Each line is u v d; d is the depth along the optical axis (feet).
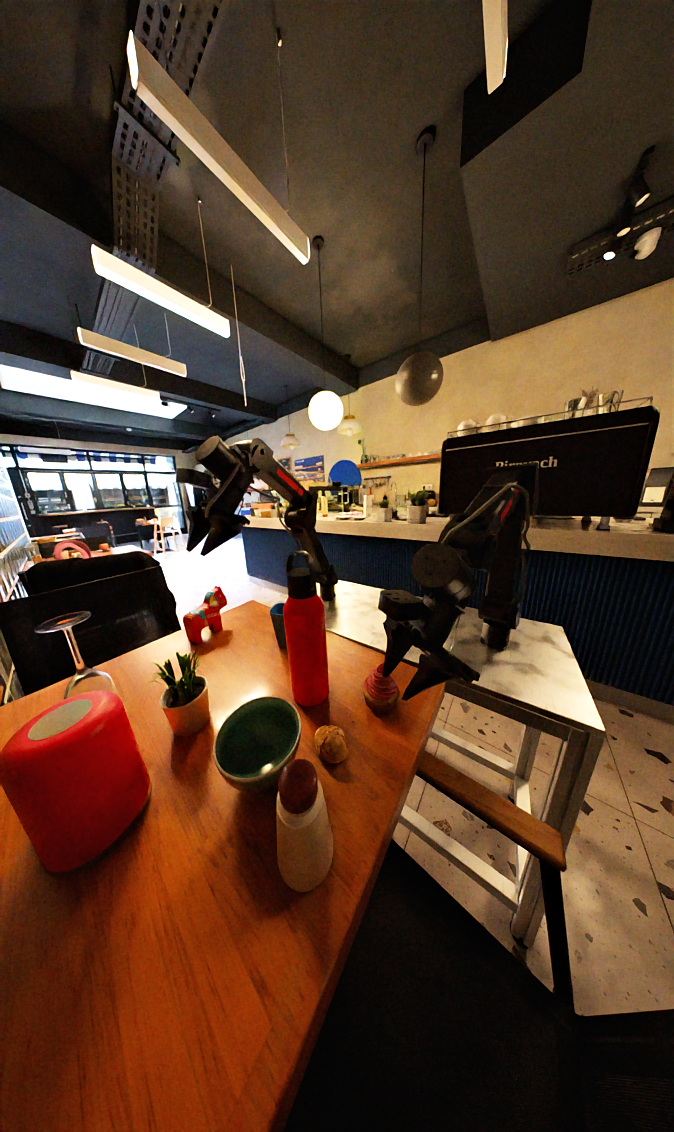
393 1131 0.780
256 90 3.760
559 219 4.963
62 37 3.194
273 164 4.665
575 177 4.262
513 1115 0.798
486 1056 0.887
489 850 2.314
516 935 1.794
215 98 3.814
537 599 4.140
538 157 3.980
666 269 6.219
